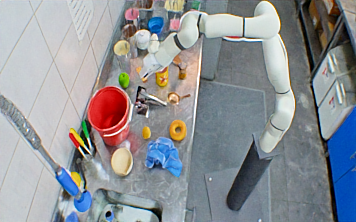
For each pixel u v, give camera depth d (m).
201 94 2.624
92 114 1.240
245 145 2.347
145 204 1.247
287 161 2.274
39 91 0.861
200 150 2.310
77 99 1.189
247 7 3.396
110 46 1.533
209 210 2.042
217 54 2.473
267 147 1.299
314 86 2.585
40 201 0.916
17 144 0.753
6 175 0.701
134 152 1.299
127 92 1.487
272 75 0.983
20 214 0.782
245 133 2.410
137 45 1.646
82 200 0.748
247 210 2.034
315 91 2.552
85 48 1.217
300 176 2.200
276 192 2.126
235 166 2.240
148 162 1.225
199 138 2.371
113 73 1.557
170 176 1.242
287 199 2.094
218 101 2.587
